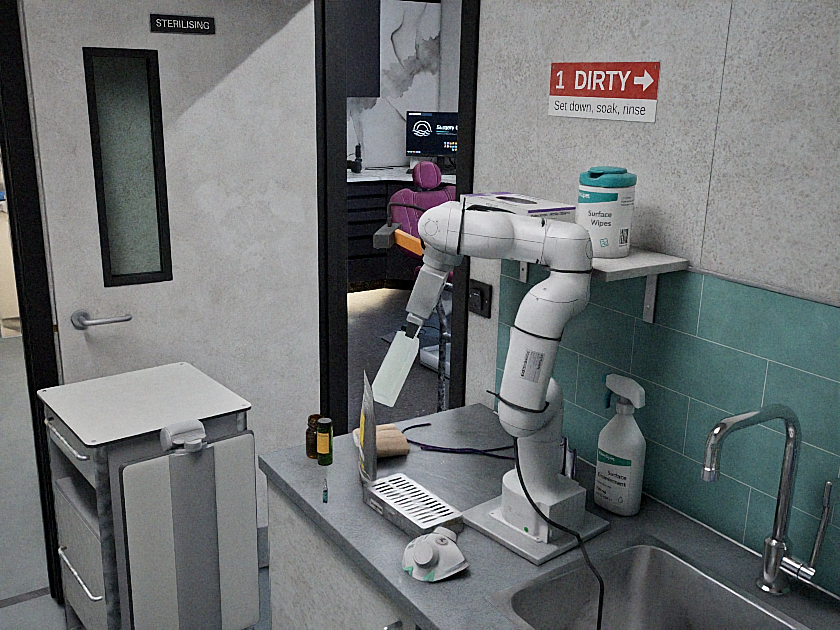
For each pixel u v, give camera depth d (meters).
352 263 6.822
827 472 1.386
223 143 2.609
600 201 1.525
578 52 1.735
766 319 1.441
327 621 1.716
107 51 2.376
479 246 1.430
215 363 2.774
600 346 1.784
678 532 1.589
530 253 1.439
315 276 2.884
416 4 7.235
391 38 7.183
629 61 1.626
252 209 2.709
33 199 2.502
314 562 1.732
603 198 1.522
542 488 1.540
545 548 1.497
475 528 1.578
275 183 2.728
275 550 1.916
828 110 1.310
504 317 2.049
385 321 6.173
